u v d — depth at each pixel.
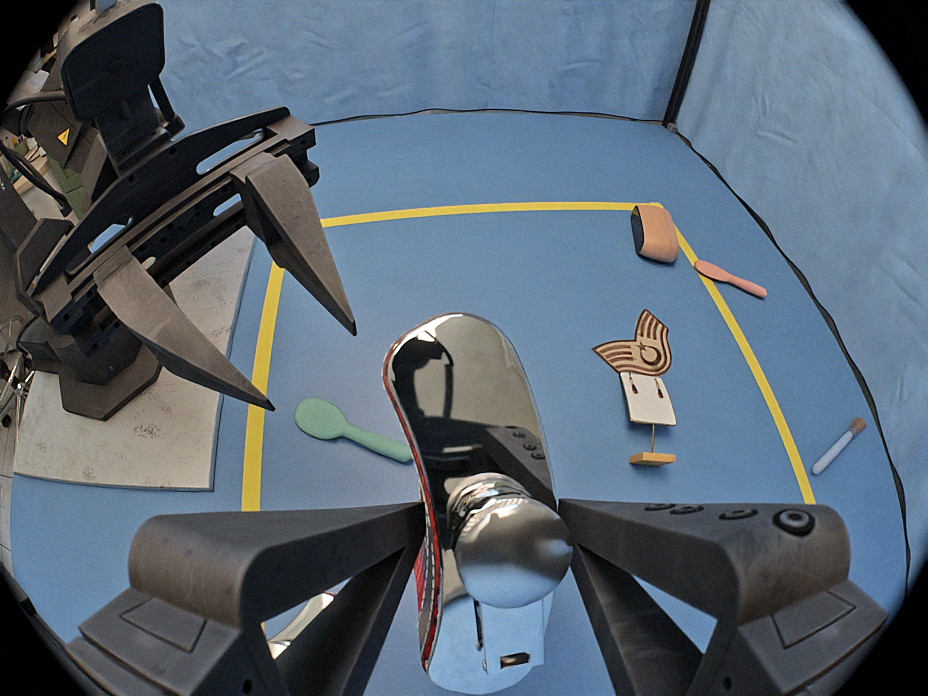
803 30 0.329
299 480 0.327
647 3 0.548
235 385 0.120
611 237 0.523
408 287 0.456
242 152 0.168
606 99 0.743
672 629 0.057
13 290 1.078
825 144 0.394
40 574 0.213
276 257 0.175
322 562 0.051
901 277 0.307
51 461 0.289
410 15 0.555
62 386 0.336
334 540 0.056
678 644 0.053
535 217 0.538
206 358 0.118
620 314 0.446
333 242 0.497
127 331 0.350
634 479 0.337
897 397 0.326
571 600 0.277
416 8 0.548
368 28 0.564
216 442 0.338
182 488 0.303
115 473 0.298
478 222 0.526
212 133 0.146
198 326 0.405
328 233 0.507
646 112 0.763
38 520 0.252
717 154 0.665
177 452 0.321
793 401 0.383
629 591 0.069
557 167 0.620
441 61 0.648
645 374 0.399
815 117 0.399
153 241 0.135
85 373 0.322
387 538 0.078
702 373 0.403
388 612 0.074
